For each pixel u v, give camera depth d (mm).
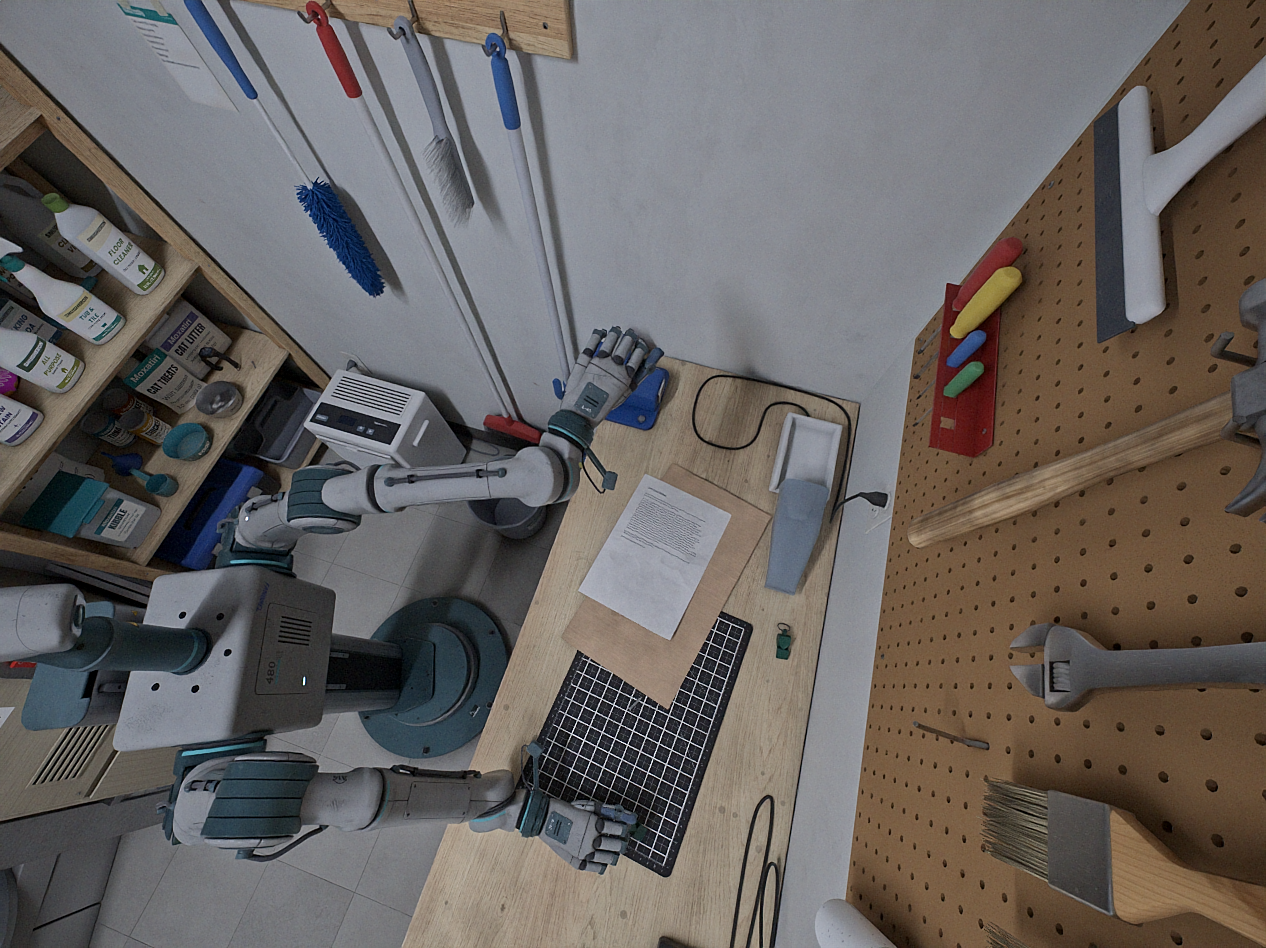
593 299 1138
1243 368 312
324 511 690
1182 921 264
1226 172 365
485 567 1962
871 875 551
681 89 696
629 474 1113
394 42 761
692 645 969
